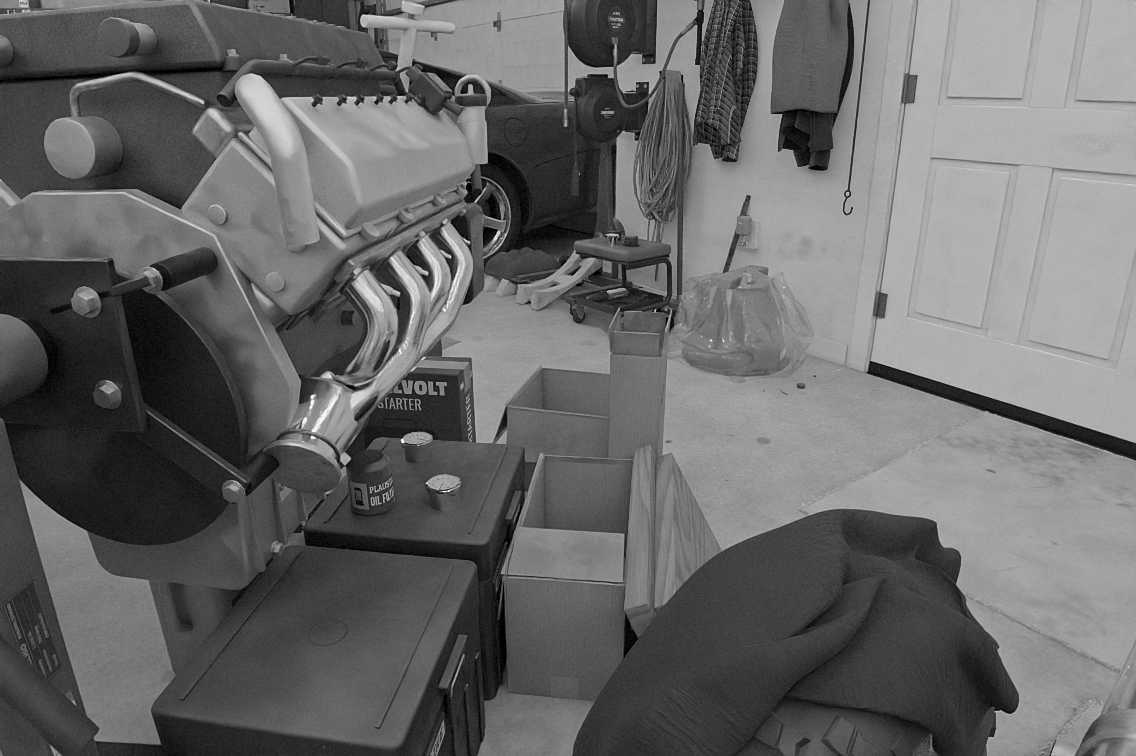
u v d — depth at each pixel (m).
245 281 0.781
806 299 2.918
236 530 0.905
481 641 1.216
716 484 1.976
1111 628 1.391
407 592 1.029
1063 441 2.177
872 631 0.681
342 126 0.777
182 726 0.817
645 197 3.320
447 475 1.269
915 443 2.193
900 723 0.636
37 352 0.675
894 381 2.669
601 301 3.338
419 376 1.689
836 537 0.758
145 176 0.793
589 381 2.115
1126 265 1.991
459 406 1.698
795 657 0.631
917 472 2.011
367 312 0.829
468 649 1.067
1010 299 2.278
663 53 3.256
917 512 1.816
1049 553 1.636
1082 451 2.112
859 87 2.494
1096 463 2.040
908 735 0.638
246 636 0.940
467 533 1.170
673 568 1.179
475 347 3.070
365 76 1.004
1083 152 2.019
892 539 0.811
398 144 0.874
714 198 3.199
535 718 1.228
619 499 1.613
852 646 0.671
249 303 0.778
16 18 0.736
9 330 0.658
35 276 0.685
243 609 0.991
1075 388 2.171
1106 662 1.304
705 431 2.289
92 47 0.735
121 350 0.700
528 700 1.267
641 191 3.358
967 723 0.683
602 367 2.834
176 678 0.867
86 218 0.769
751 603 0.699
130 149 0.784
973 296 2.373
